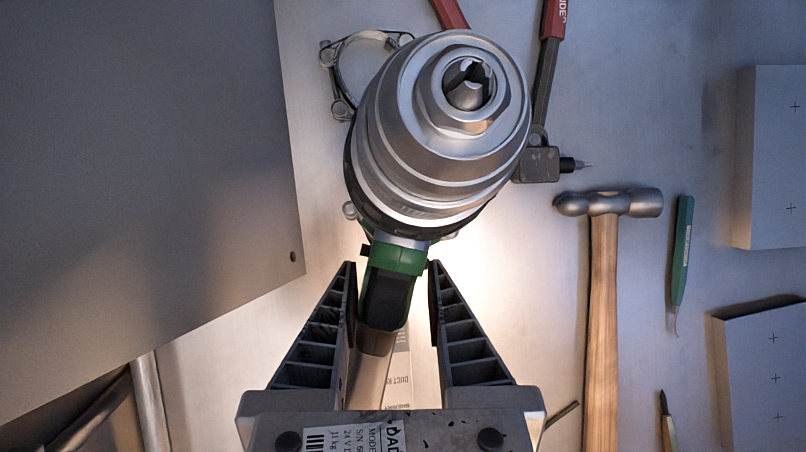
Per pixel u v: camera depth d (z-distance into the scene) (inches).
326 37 16.77
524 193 18.34
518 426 4.65
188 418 17.52
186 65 12.11
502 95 3.67
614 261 18.25
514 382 5.89
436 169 4.03
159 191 11.02
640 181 18.94
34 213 8.25
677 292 19.19
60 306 8.60
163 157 11.19
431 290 7.51
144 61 10.80
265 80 15.61
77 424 14.43
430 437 4.57
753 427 20.03
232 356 17.50
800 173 18.83
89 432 14.60
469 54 3.67
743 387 19.75
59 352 8.52
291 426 4.68
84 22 9.38
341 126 17.16
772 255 20.11
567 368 19.37
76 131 9.10
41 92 8.48
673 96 18.75
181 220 11.63
